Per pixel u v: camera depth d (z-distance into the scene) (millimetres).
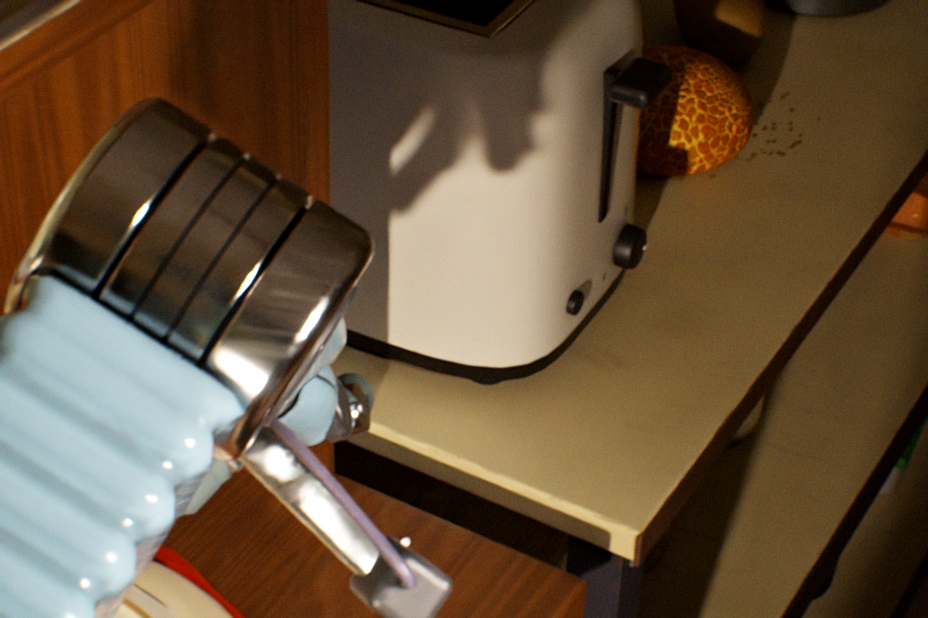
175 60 810
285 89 786
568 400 993
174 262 438
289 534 901
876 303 1658
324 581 878
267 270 442
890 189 1161
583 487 941
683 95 1144
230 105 807
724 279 1082
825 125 1217
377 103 919
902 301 1661
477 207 930
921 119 1227
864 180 1168
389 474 1464
